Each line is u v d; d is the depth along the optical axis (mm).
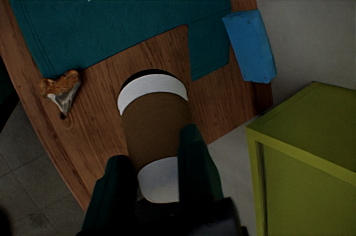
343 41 324
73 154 351
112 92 357
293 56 436
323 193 271
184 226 83
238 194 925
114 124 372
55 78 307
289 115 343
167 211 1412
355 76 332
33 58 280
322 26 346
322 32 352
